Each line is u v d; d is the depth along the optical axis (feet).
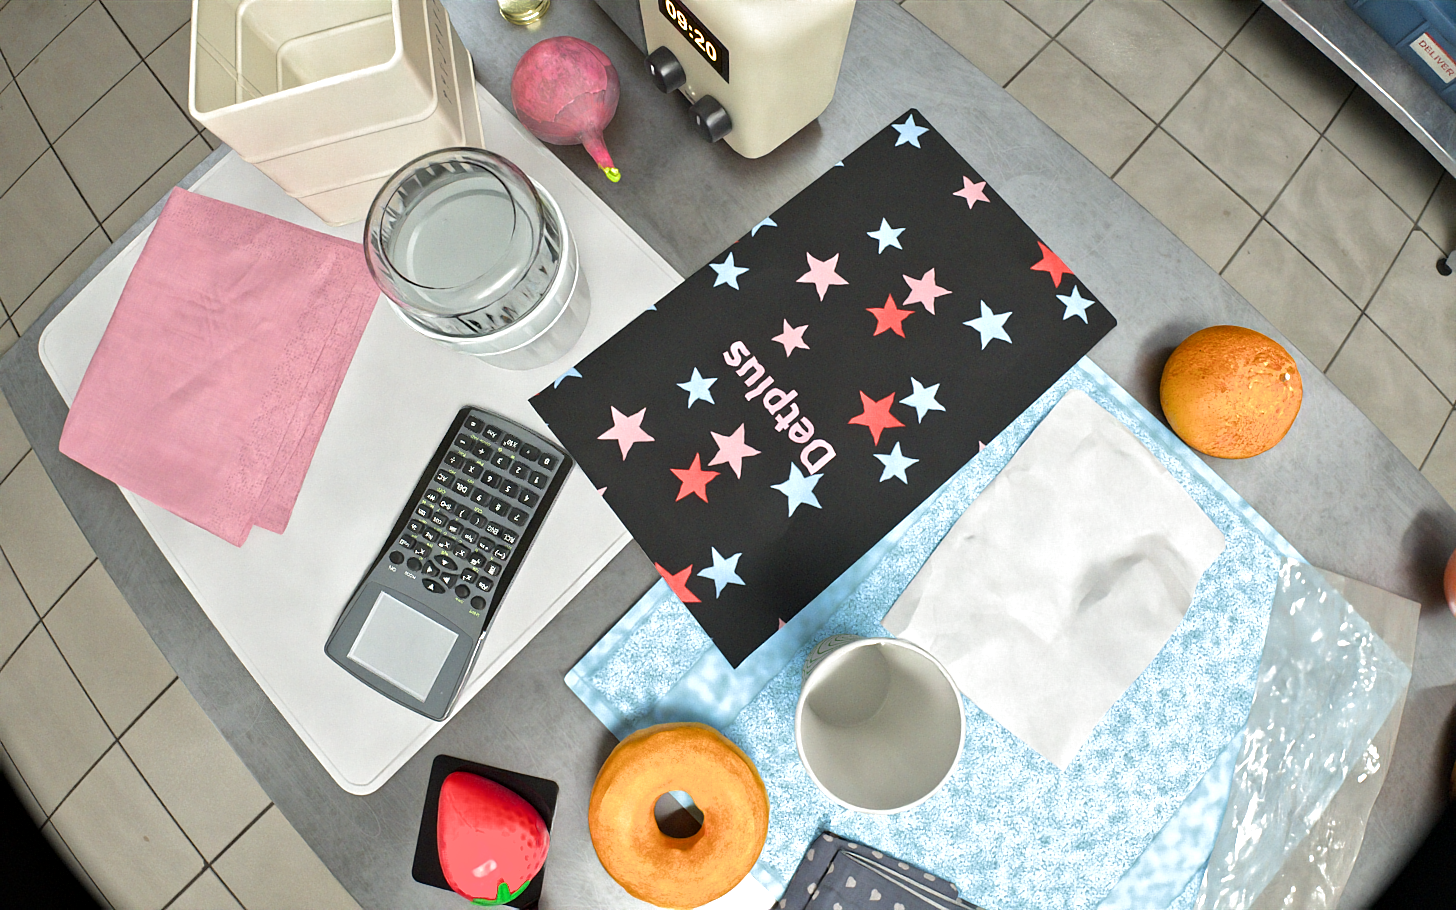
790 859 1.343
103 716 4.024
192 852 3.845
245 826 3.902
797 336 1.603
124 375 1.552
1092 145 5.009
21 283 4.717
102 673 4.090
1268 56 5.227
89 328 1.595
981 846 1.348
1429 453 4.497
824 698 1.399
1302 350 4.662
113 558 1.474
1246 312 1.631
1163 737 1.396
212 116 1.187
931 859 1.342
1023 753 1.391
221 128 1.222
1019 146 1.726
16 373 1.573
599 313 1.612
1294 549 1.487
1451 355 4.663
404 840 1.352
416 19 1.341
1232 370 1.384
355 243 1.645
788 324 1.610
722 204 1.684
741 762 1.299
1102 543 1.485
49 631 4.139
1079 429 1.524
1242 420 1.377
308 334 1.581
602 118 1.585
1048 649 1.435
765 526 1.493
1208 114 5.087
